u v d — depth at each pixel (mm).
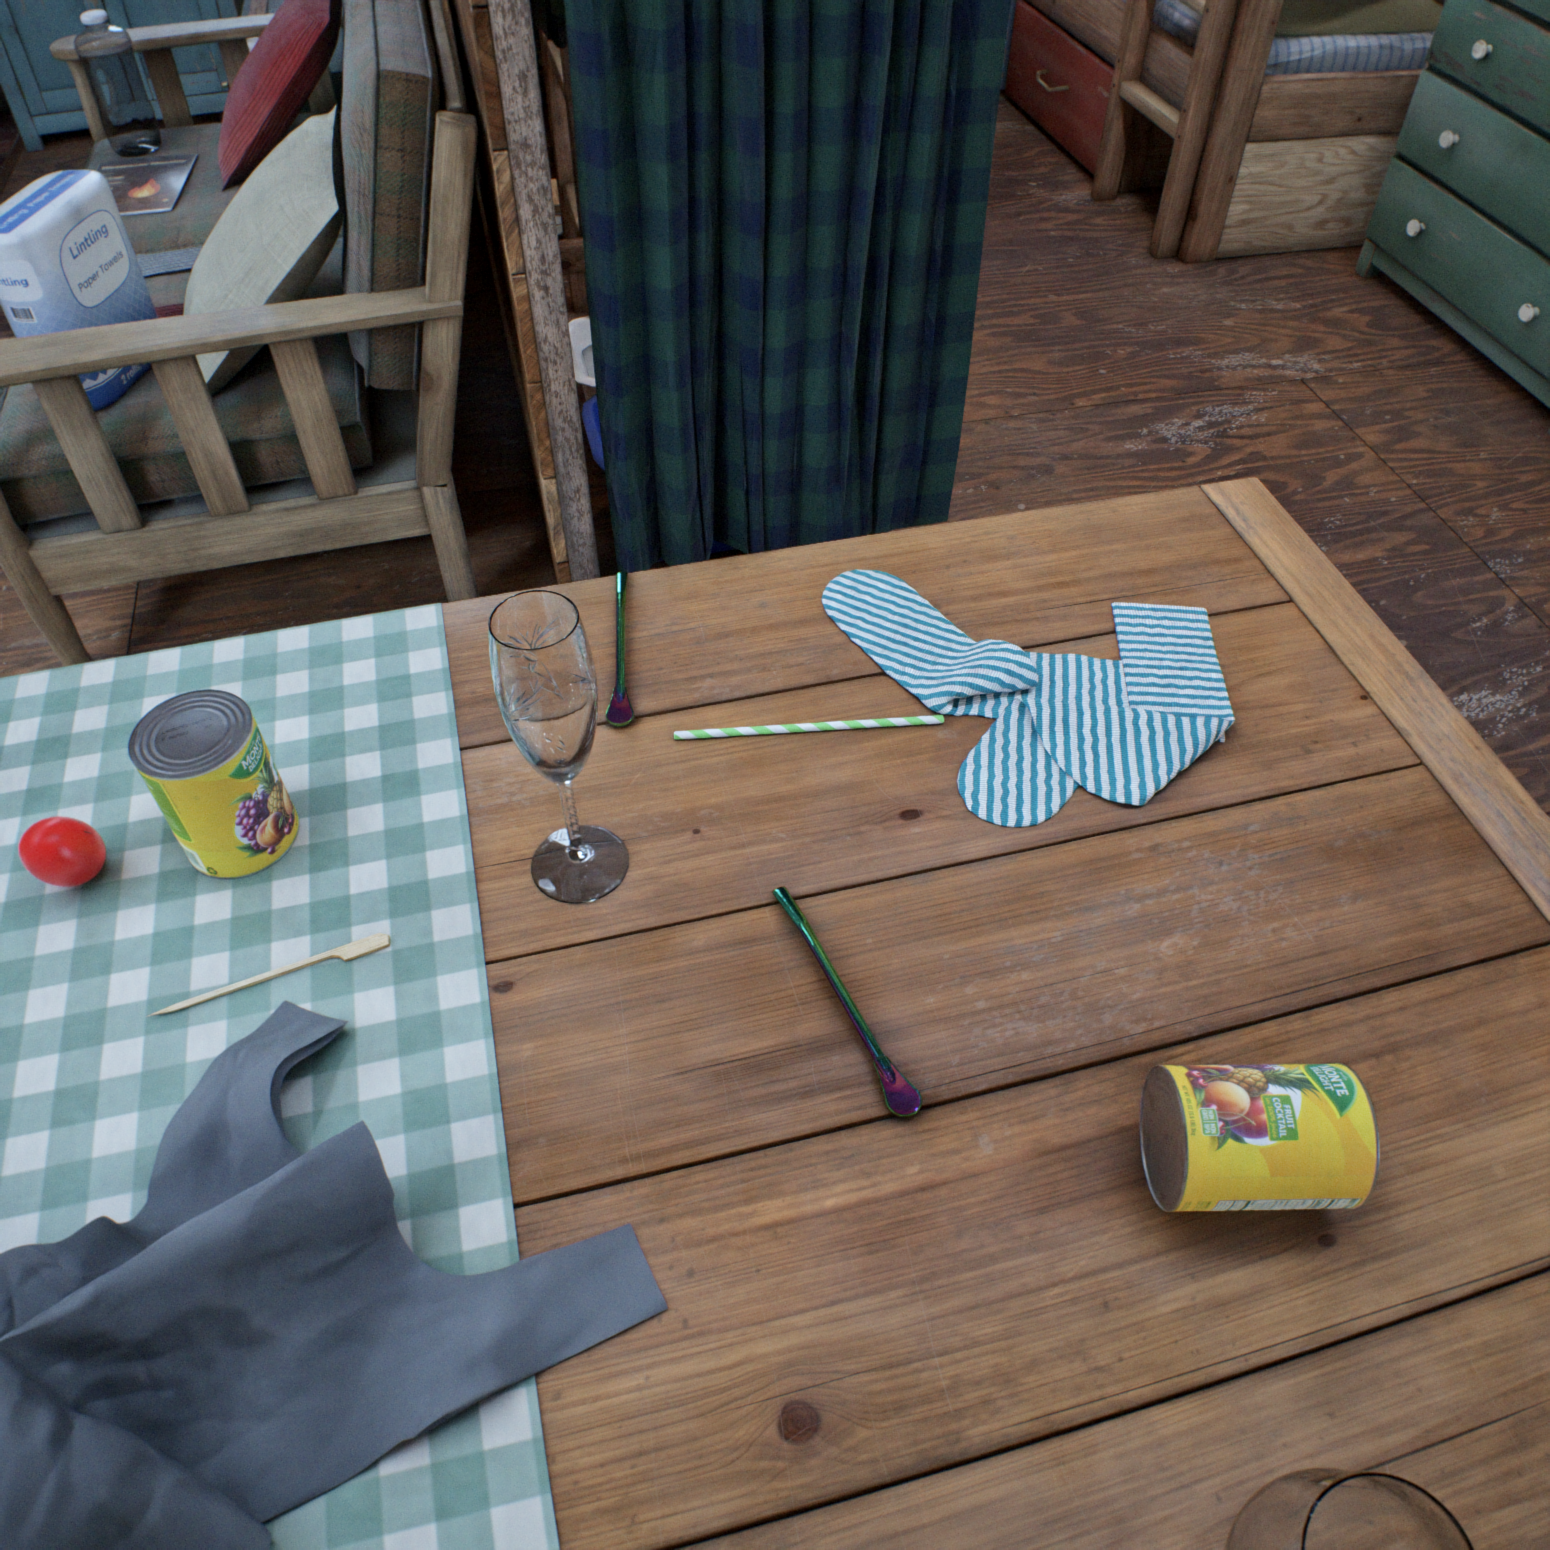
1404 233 2776
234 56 2503
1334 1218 641
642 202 1557
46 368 1526
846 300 1733
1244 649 942
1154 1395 582
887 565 1004
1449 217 2631
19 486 1703
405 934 756
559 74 2209
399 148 1517
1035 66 3490
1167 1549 536
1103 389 2591
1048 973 744
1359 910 776
